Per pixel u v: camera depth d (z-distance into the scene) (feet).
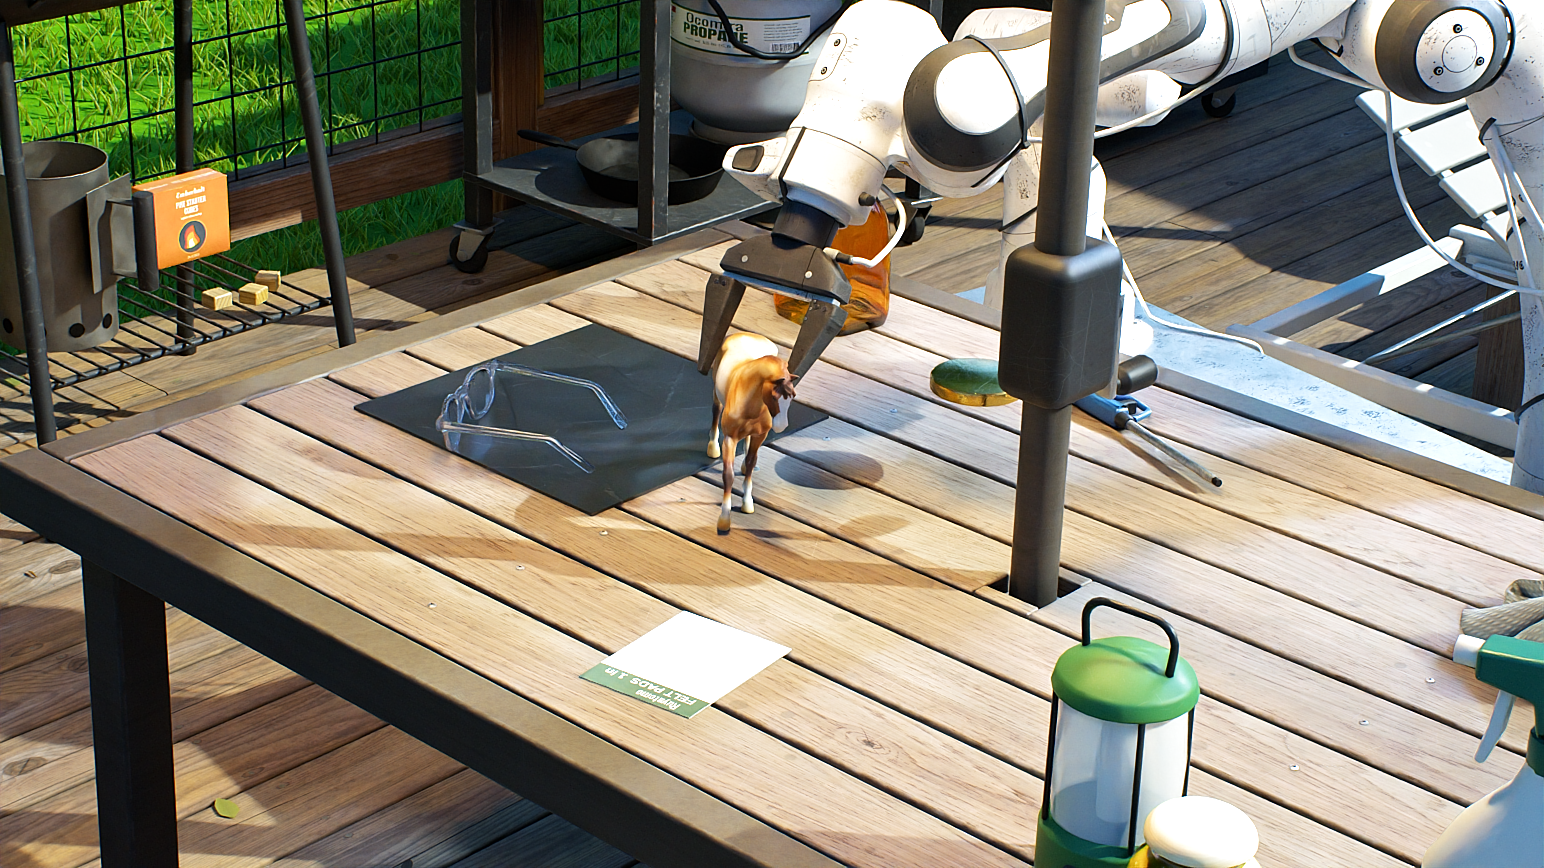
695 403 8.277
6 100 12.206
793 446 8.043
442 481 7.744
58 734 11.233
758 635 6.987
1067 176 6.790
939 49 7.308
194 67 24.111
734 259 7.625
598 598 7.138
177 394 14.350
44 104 22.746
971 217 17.273
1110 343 7.034
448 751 6.702
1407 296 16.267
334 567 7.246
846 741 6.527
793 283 7.491
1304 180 18.131
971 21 10.042
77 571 12.525
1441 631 7.146
